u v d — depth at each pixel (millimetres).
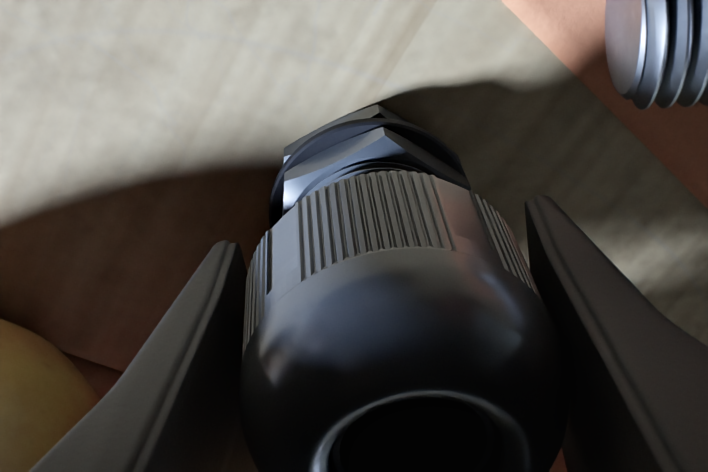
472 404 68
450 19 100
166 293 120
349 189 83
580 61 104
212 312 82
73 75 100
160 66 100
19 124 103
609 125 111
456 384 66
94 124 104
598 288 73
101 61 99
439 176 99
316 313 69
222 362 83
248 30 99
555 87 107
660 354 63
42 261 115
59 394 98
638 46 85
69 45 98
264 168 110
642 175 116
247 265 119
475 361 66
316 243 77
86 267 116
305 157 101
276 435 70
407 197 80
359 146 97
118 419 67
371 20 100
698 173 115
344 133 100
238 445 85
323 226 78
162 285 119
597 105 109
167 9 97
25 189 108
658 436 56
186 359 75
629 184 116
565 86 107
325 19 99
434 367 66
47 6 95
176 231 114
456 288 69
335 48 101
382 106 106
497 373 67
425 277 69
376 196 80
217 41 99
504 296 70
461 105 107
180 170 109
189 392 73
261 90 103
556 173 114
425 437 84
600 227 120
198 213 113
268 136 107
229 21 98
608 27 98
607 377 64
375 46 101
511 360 68
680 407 57
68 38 98
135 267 117
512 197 116
